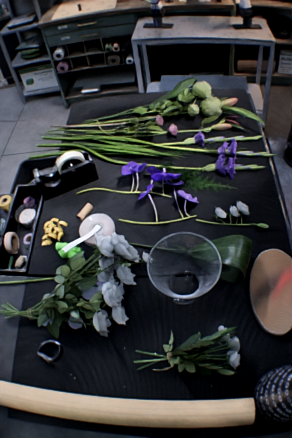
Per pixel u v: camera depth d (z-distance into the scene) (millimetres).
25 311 867
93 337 845
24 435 688
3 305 920
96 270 947
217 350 769
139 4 2119
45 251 1015
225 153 1150
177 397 732
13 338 857
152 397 738
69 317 857
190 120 1290
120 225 1042
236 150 1174
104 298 816
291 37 2485
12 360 818
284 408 531
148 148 1222
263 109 2270
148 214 1054
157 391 746
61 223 1028
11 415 720
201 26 1962
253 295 842
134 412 659
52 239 1038
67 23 2189
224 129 1233
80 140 1285
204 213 1035
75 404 678
